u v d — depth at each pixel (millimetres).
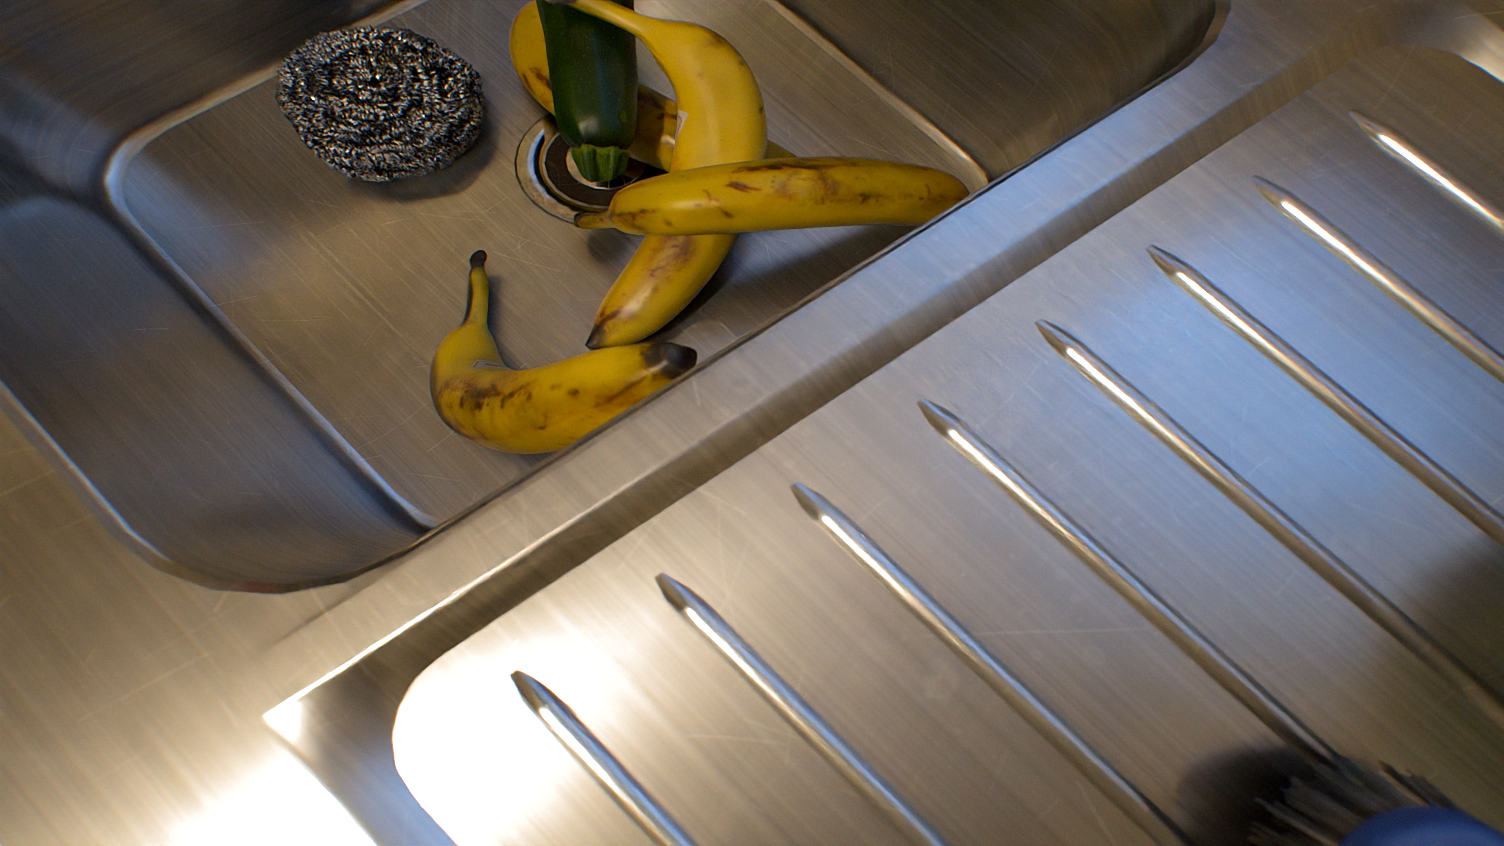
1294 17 265
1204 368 239
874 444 229
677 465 220
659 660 212
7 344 239
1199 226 251
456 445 390
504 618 213
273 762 197
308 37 436
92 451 228
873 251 425
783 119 442
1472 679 217
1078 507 227
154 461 249
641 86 405
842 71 452
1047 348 239
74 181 397
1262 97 259
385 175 417
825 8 438
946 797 207
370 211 419
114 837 191
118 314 318
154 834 192
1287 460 233
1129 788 207
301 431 370
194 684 201
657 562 219
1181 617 219
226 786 195
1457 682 217
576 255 417
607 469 218
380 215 419
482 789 203
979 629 218
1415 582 225
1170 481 230
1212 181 255
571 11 366
